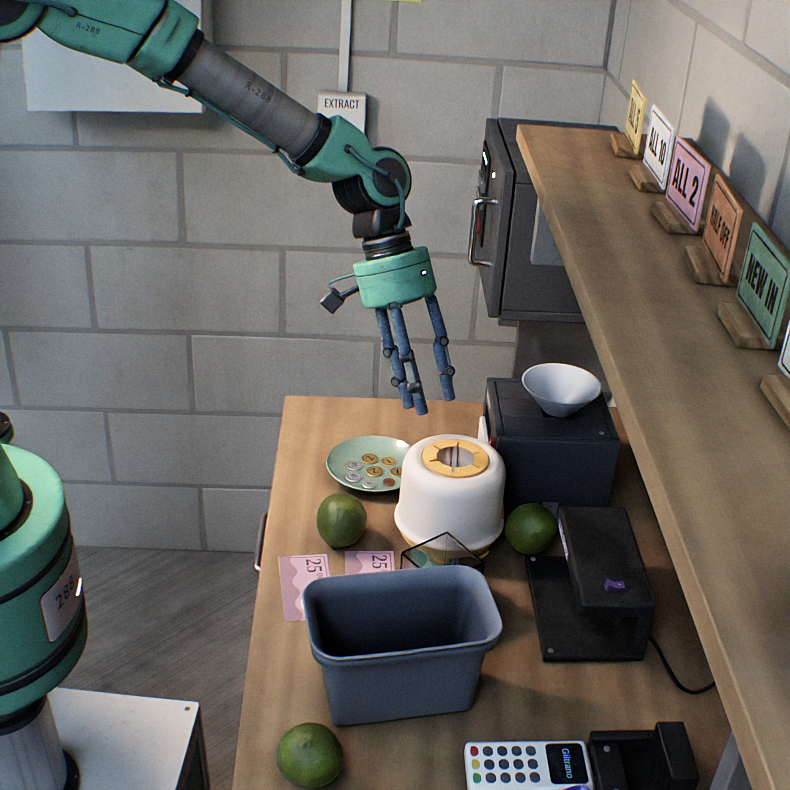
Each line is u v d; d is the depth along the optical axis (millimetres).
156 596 2574
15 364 2373
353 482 1546
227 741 2209
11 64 1978
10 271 2239
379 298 1293
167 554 2716
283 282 2321
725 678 585
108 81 1880
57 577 1364
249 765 1092
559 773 1094
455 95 2111
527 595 1373
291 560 1387
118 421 2488
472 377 2502
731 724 571
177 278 2290
